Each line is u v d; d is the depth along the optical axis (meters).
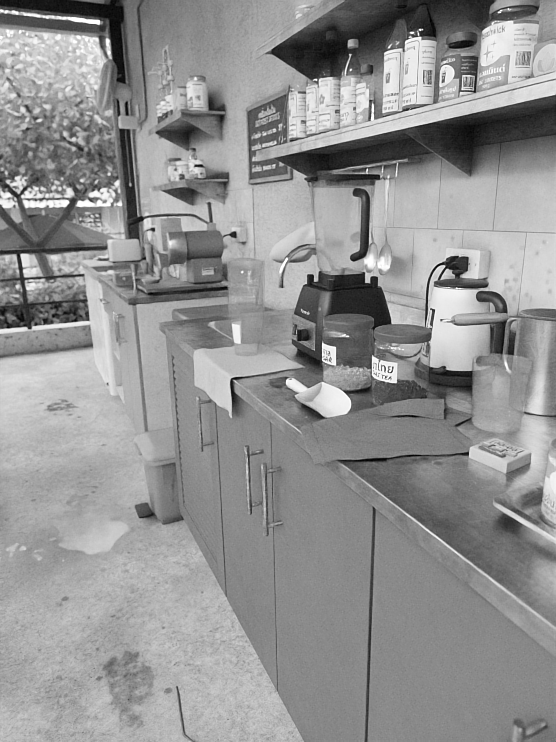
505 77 1.032
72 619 1.752
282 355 1.458
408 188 1.577
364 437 0.921
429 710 0.749
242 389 1.216
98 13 4.543
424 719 0.763
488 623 0.617
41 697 1.471
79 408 3.644
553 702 0.546
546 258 1.191
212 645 1.635
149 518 2.320
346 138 1.392
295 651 1.193
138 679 1.522
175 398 1.962
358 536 0.865
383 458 0.855
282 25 2.134
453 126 1.297
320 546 1.000
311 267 2.188
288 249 1.906
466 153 1.333
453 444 0.892
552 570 0.586
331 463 0.872
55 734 1.366
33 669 1.562
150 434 2.311
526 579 0.573
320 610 1.040
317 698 1.114
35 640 1.669
